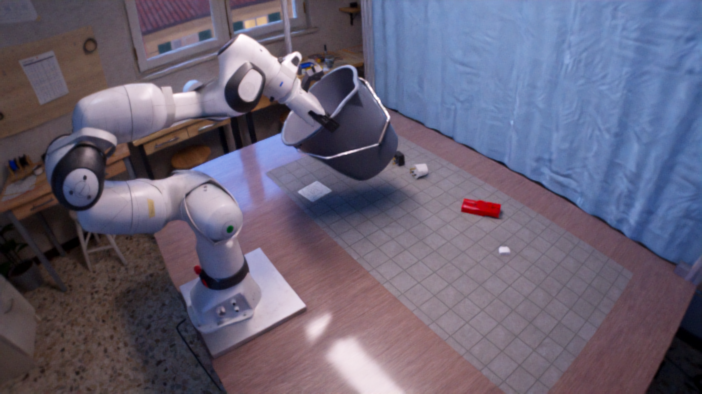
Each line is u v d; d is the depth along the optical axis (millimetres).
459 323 960
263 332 969
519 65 1302
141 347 1785
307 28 2909
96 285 2147
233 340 933
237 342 928
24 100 1831
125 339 1820
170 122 733
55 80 1903
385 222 1309
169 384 1614
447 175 1512
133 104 612
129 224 678
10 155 1918
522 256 1132
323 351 922
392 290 1071
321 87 1261
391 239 1240
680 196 933
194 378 1654
